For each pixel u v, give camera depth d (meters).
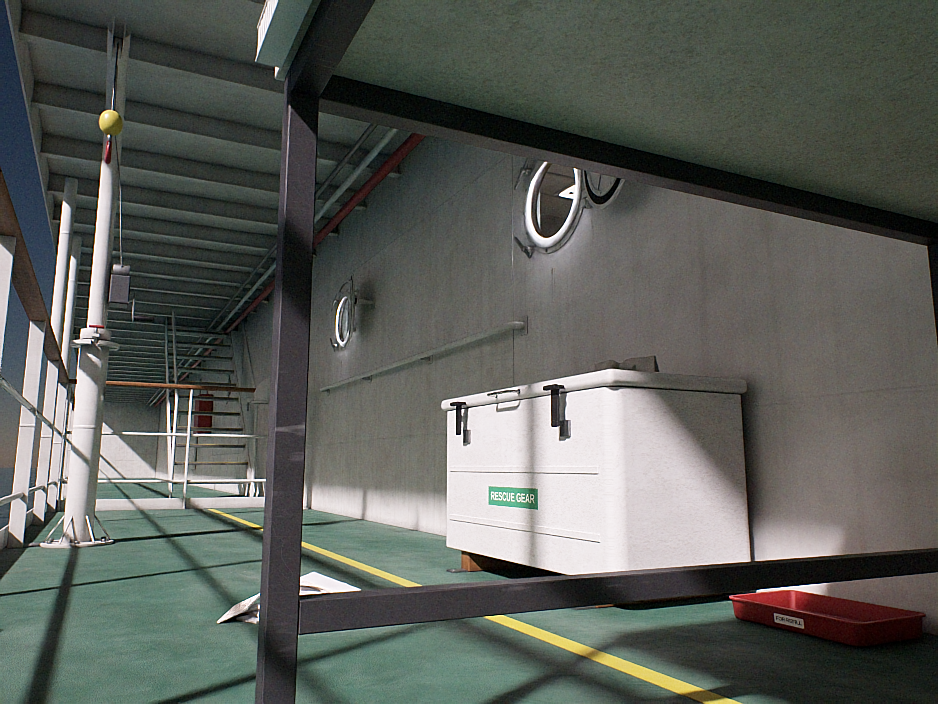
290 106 0.831
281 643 0.741
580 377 1.931
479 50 0.811
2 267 2.081
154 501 6.006
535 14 0.747
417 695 1.139
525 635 1.547
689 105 0.933
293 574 0.756
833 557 1.137
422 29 0.773
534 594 0.878
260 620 0.758
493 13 0.745
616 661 1.338
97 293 3.472
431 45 0.802
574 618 1.723
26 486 3.213
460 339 3.618
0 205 1.854
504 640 1.502
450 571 2.468
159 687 1.177
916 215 1.336
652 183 1.100
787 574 1.069
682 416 1.922
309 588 1.891
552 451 2.041
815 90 0.895
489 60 0.831
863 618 1.661
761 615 1.658
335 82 0.860
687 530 1.873
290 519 0.763
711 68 0.847
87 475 3.326
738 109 0.943
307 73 0.795
